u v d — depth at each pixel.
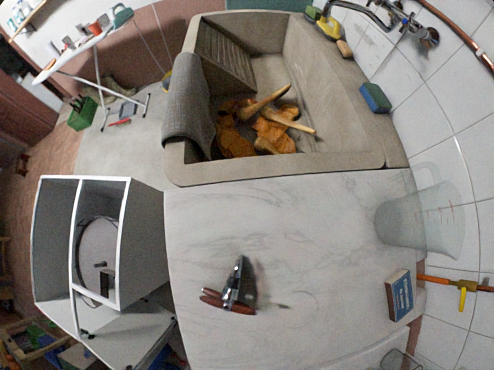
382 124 0.321
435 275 0.224
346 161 0.296
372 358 0.217
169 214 0.271
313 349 0.223
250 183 0.284
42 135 1.252
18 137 0.926
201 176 0.285
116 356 0.372
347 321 0.234
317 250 0.262
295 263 0.258
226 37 0.570
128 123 1.289
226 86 0.572
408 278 0.227
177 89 0.301
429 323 0.201
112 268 0.619
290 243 0.265
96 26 0.384
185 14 0.764
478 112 0.092
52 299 0.438
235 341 0.228
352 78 0.353
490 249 0.093
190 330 0.231
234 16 0.463
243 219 0.272
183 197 0.277
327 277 0.253
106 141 1.253
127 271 0.437
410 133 0.282
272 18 0.481
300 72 0.562
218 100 0.619
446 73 0.127
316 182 0.286
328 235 0.267
